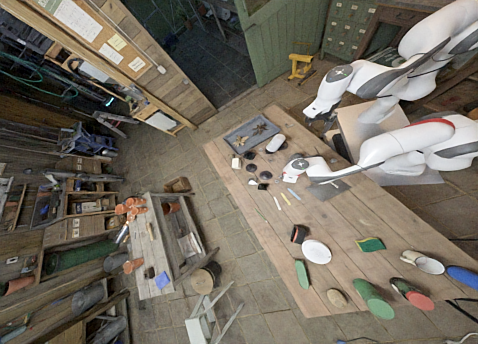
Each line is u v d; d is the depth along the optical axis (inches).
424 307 20.27
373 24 44.65
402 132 15.76
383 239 26.87
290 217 34.47
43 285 74.28
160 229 52.08
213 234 73.95
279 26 60.95
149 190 105.44
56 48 60.58
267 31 61.08
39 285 73.38
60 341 58.35
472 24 15.54
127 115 158.86
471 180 43.70
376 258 26.51
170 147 110.03
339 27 58.57
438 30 14.11
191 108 87.02
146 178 111.20
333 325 46.80
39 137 112.55
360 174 31.23
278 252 33.38
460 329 37.18
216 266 65.48
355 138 39.75
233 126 89.75
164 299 74.68
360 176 31.13
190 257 64.75
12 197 82.76
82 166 114.83
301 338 49.04
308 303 28.61
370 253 27.03
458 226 42.16
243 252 65.17
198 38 142.39
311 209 33.14
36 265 70.77
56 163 114.33
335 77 15.87
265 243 35.10
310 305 28.40
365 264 26.88
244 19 54.05
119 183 125.11
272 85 86.46
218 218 75.39
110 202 114.22
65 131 116.96
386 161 33.51
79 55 46.41
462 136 14.47
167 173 102.69
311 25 65.37
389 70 14.67
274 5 53.40
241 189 42.03
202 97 82.36
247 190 41.13
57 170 89.19
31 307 67.83
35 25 38.13
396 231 26.46
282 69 82.31
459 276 20.93
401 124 36.40
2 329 59.82
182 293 71.54
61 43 41.78
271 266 58.99
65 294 77.65
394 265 25.36
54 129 124.71
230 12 110.05
